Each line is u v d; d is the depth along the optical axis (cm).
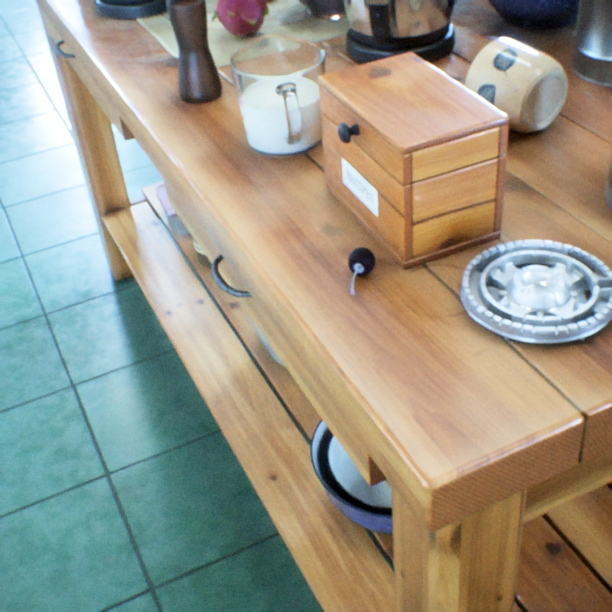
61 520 174.6
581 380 66.6
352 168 83.3
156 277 201.0
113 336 219.7
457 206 77.8
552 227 83.1
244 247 84.8
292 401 165.3
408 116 76.0
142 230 217.5
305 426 159.8
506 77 93.4
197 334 183.4
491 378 67.6
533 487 77.8
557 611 126.6
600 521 138.2
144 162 291.5
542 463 64.3
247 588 158.7
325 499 146.2
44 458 188.4
